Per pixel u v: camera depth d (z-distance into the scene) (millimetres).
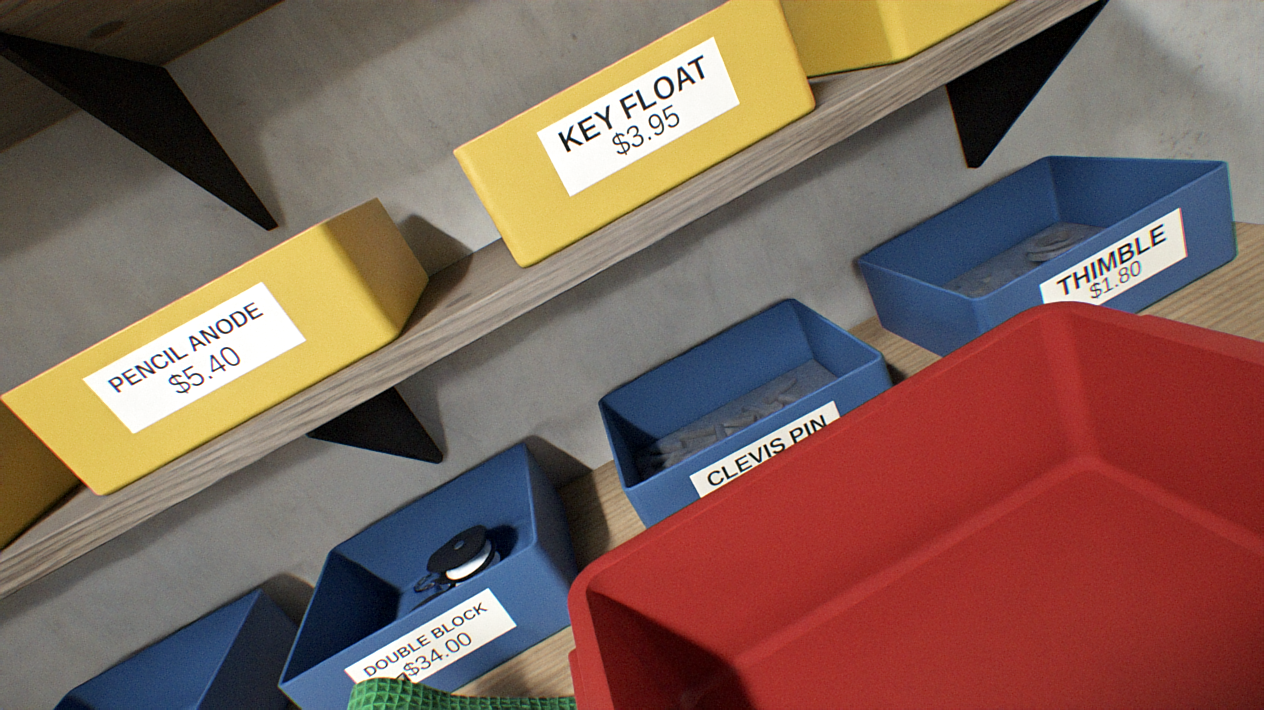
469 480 576
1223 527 303
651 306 593
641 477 558
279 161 499
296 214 513
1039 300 440
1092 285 444
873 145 583
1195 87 625
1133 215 433
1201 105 633
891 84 362
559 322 581
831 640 349
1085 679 277
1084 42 590
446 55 497
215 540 586
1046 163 580
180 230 501
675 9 517
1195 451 303
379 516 608
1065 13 368
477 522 591
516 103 517
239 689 491
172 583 591
